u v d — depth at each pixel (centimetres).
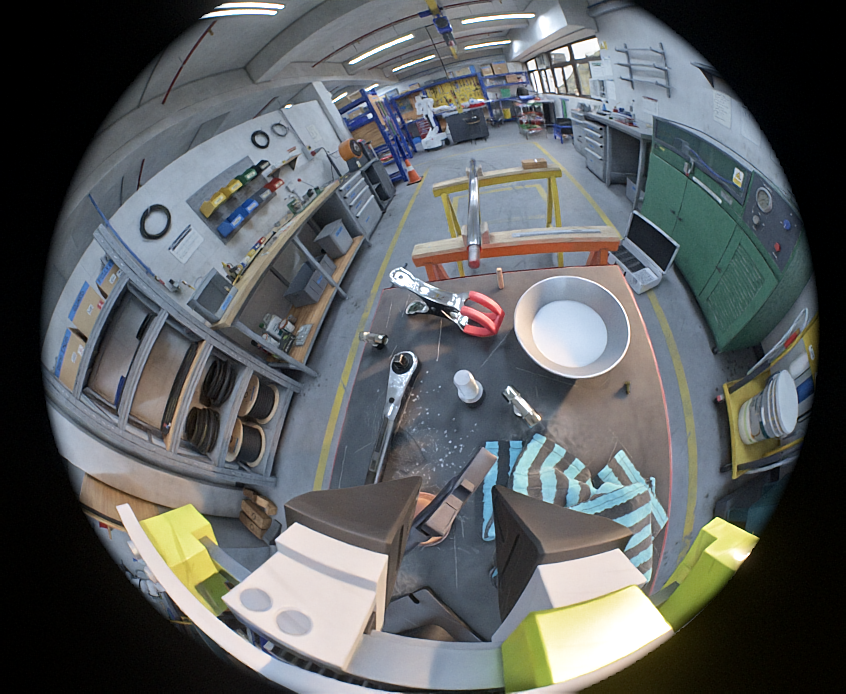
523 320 27.5
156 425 75.5
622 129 103.9
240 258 159.7
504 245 72.5
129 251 55.2
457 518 19.9
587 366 22.1
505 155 313.4
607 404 20.6
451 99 508.8
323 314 184.7
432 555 17.9
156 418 77.0
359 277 229.1
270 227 188.5
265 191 154.8
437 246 82.2
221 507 100.4
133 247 59.3
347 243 231.6
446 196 124.0
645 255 112.6
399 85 476.9
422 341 34.9
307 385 171.6
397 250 231.9
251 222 165.8
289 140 186.6
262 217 177.2
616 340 21.5
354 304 205.9
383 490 6.2
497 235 74.4
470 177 95.0
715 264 57.6
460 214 232.3
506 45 248.2
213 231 128.2
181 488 74.3
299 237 227.8
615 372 22.0
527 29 126.3
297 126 191.1
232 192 122.8
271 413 148.8
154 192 63.6
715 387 60.0
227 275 133.8
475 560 16.3
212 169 110.2
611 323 23.1
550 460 20.0
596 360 22.3
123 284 42.4
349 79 250.2
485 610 11.8
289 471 131.6
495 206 220.2
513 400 22.5
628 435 17.7
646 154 129.6
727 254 45.1
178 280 101.3
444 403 28.3
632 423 18.1
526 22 105.6
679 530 34.4
